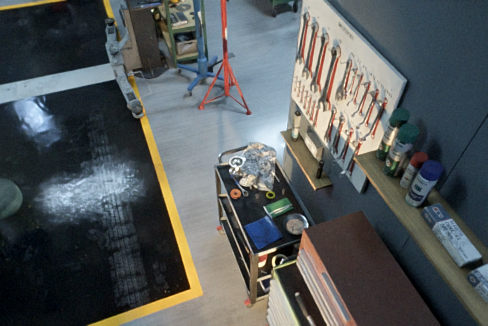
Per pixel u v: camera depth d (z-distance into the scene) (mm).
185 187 3703
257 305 2993
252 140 4077
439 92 1406
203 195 3641
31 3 5843
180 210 3540
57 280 3145
